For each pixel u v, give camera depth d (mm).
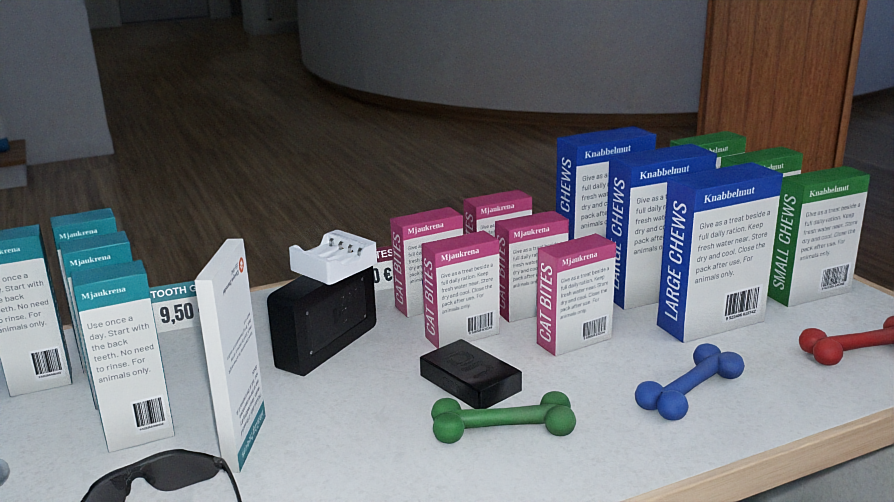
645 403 932
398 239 1136
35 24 4371
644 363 1041
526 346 1088
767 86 2286
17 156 4226
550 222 1119
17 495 845
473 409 913
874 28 4957
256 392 924
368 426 936
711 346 1009
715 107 2281
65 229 987
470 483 842
